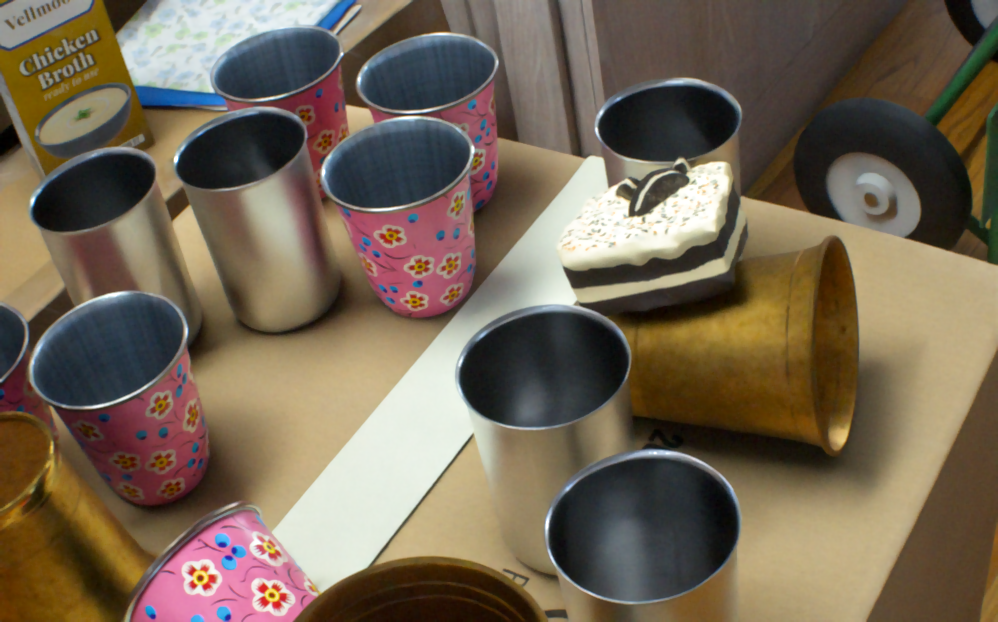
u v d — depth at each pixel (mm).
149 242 776
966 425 720
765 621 643
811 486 696
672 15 1422
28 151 1108
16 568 606
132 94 1098
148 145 1129
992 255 1522
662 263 663
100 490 763
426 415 769
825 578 655
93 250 758
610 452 625
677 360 683
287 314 821
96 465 725
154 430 702
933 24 1910
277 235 784
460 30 1391
